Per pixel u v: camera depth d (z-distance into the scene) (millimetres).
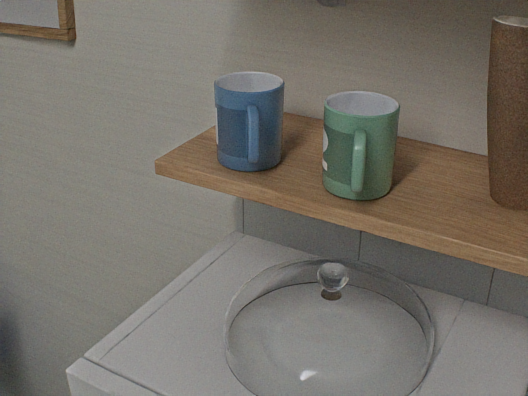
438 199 723
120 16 1046
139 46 1051
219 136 777
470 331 773
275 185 750
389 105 724
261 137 759
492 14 758
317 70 910
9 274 1525
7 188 1391
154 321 791
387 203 714
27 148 1300
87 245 1320
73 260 1365
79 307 1423
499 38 597
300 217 1015
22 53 1200
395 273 968
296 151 834
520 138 641
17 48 1202
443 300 830
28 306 1537
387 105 727
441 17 792
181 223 1159
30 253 1441
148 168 1147
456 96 824
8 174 1369
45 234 1382
